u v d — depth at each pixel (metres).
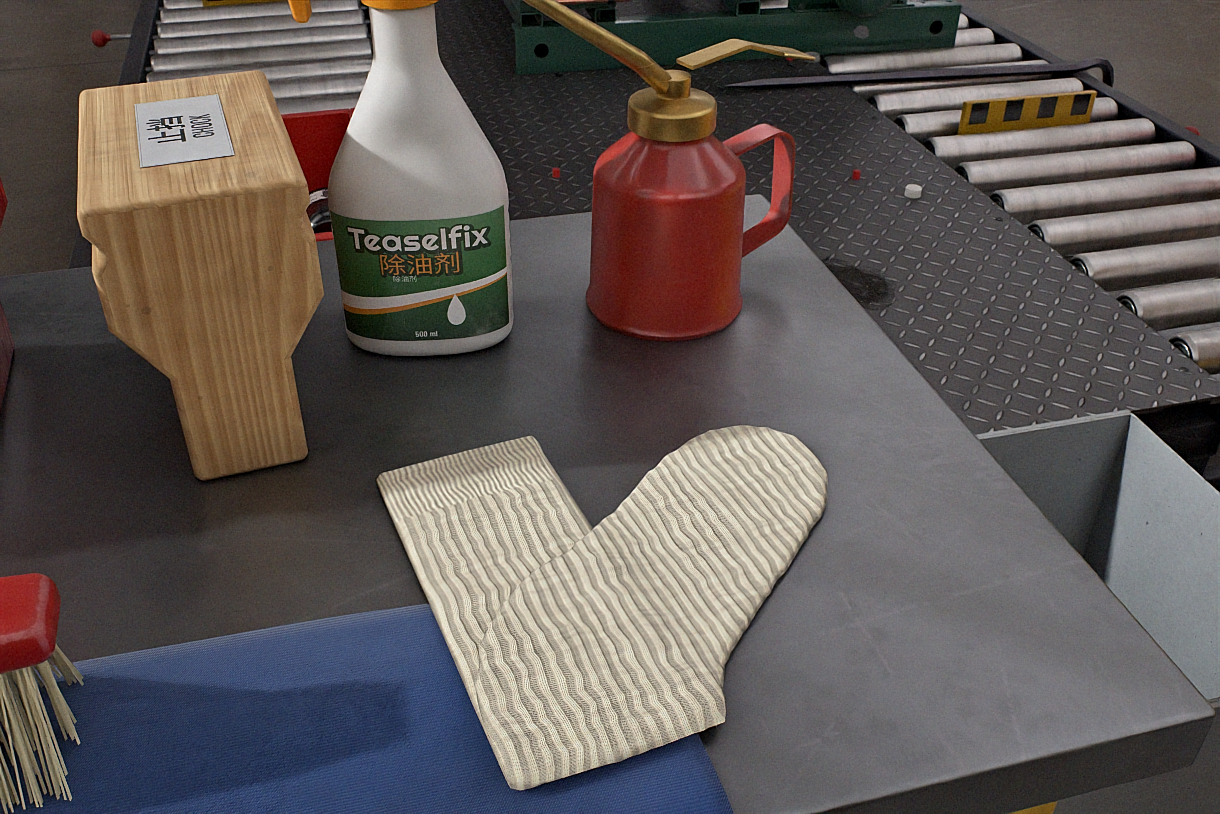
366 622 0.400
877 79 2.196
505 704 0.359
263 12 2.599
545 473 0.464
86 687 0.374
